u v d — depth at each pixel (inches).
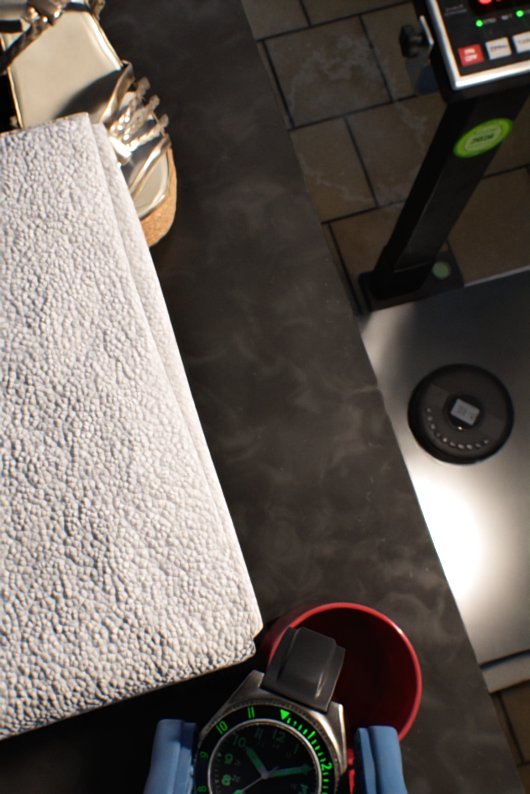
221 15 27.59
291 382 25.09
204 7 27.64
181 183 26.31
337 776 10.23
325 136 73.37
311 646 11.20
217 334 25.33
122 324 15.79
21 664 14.53
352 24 75.76
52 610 14.71
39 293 15.87
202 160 26.50
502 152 73.56
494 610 52.97
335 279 25.81
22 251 16.04
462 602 53.01
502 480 54.71
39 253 16.04
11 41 23.07
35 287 15.90
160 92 26.95
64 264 16.01
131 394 15.52
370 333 56.52
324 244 26.03
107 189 16.44
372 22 75.86
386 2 76.33
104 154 16.97
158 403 15.50
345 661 23.28
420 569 24.06
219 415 24.81
